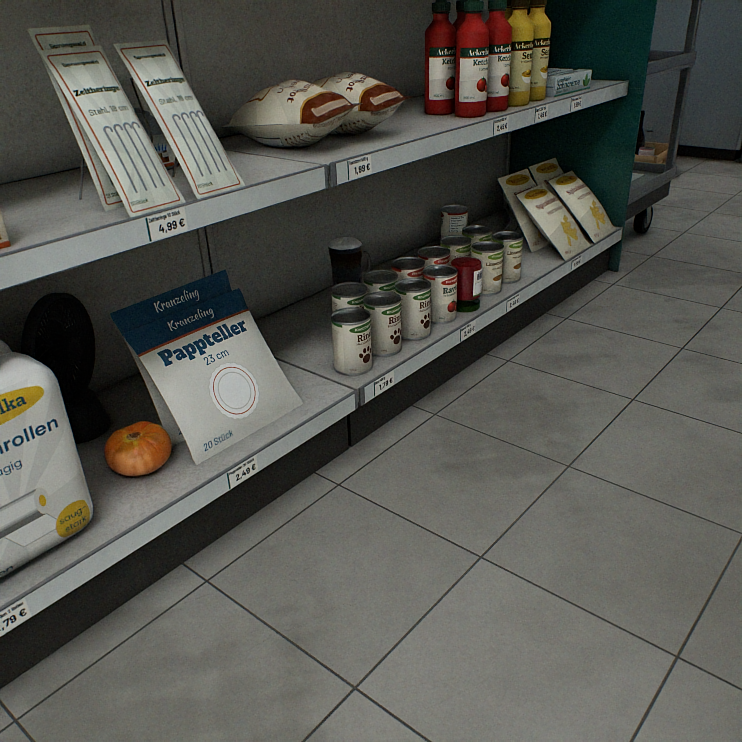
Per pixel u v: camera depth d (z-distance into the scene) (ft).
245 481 3.825
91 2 3.642
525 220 6.249
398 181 6.014
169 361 3.654
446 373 5.176
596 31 6.279
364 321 4.246
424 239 6.558
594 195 6.682
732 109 10.659
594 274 6.848
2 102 3.454
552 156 7.000
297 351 4.715
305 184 3.572
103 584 3.274
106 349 4.299
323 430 4.230
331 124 3.892
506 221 7.130
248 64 4.497
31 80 3.528
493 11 4.754
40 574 2.960
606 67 6.343
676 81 11.007
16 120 3.527
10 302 3.766
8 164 3.558
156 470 3.583
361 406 4.463
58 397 2.869
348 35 5.087
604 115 6.518
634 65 6.185
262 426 3.902
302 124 3.799
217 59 4.312
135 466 3.436
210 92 4.341
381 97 4.141
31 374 2.767
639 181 7.564
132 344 3.601
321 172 3.635
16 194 3.360
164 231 3.014
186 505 3.396
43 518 2.949
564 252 6.065
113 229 2.828
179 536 3.562
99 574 3.239
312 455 4.217
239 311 4.016
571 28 6.408
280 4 4.553
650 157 9.816
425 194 6.367
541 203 6.136
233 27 4.334
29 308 3.856
